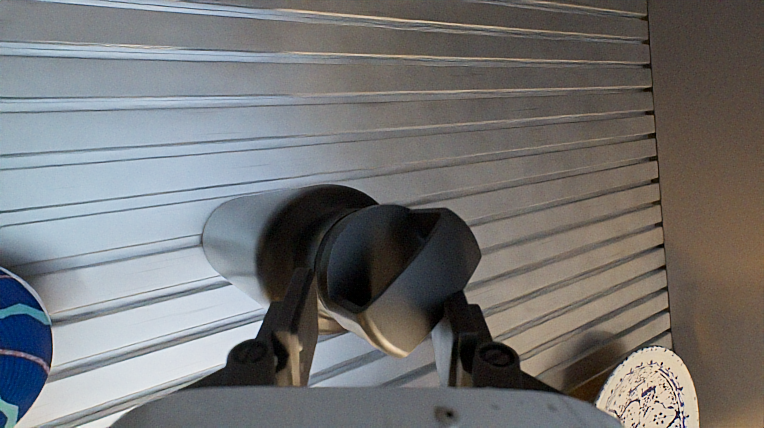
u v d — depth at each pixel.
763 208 0.597
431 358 0.469
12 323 0.213
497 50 0.513
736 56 0.594
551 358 0.573
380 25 0.443
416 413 0.077
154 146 0.330
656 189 0.701
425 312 0.133
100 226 0.312
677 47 0.652
